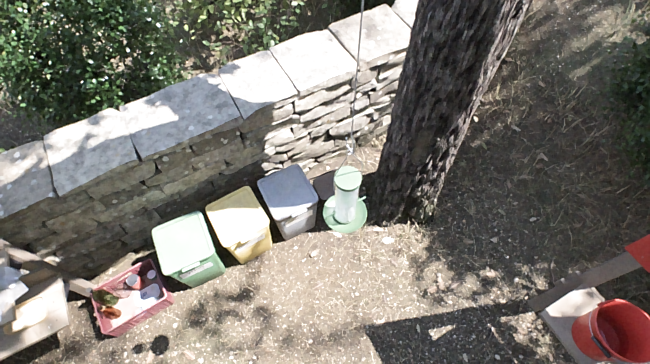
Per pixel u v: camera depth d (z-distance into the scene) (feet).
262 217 7.533
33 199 6.127
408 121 6.182
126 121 6.883
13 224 6.181
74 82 7.722
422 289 8.183
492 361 7.469
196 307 8.113
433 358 7.518
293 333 7.807
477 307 7.968
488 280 8.247
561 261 8.313
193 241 7.310
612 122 8.289
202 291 8.280
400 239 8.788
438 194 8.547
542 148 8.991
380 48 7.689
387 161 7.448
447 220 8.998
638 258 5.123
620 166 8.119
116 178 6.528
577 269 8.166
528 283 8.214
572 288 6.617
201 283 8.243
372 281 8.293
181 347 7.720
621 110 7.620
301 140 8.516
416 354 7.562
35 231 6.554
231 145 7.385
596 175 8.336
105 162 6.433
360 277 8.339
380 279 8.330
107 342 7.803
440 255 8.551
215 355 7.620
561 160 8.744
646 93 7.231
